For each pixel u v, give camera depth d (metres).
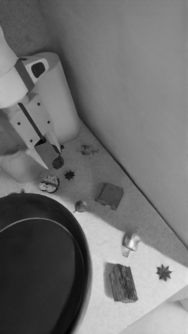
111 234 0.471
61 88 0.524
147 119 0.310
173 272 0.406
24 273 0.453
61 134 0.624
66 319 0.391
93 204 0.521
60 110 0.559
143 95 0.286
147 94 0.276
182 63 0.196
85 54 0.395
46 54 0.524
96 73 0.394
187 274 0.400
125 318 0.379
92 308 0.398
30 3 0.487
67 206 0.531
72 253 0.458
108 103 0.418
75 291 0.415
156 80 0.244
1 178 0.625
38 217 0.522
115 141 0.503
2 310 0.420
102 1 0.259
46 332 0.385
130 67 0.280
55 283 0.430
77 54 0.433
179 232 0.427
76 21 0.356
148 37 0.219
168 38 0.196
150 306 0.383
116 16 0.249
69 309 0.400
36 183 0.590
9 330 0.398
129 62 0.276
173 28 0.185
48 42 0.565
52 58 0.505
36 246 0.482
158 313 1.100
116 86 0.347
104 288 0.413
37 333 0.387
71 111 0.591
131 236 0.433
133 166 0.478
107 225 0.484
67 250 0.464
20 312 0.412
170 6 0.176
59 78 0.506
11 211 0.513
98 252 0.454
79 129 0.662
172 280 0.399
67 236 0.482
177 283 0.395
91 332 0.377
